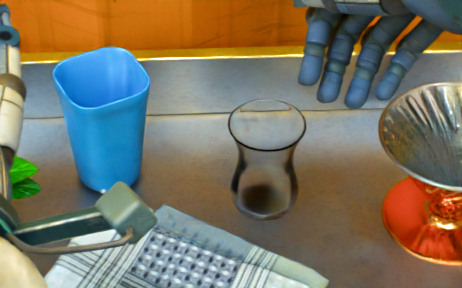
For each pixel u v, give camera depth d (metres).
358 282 0.864
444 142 0.900
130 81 0.912
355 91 0.750
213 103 0.992
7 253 0.525
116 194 0.556
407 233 0.893
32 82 0.967
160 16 0.961
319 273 0.870
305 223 0.907
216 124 0.990
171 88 0.979
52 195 0.928
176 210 0.889
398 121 0.880
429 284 0.863
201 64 0.963
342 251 0.886
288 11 1.008
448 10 0.629
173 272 0.843
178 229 0.880
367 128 0.987
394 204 0.916
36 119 0.994
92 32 0.975
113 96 0.929
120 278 0.838
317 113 1.001
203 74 0.970
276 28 1.020
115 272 0.841
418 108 0.890
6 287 0.515
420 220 0.903
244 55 0.962
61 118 0.995
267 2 0.998
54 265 0.842
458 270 0.873
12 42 0.671
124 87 0.921
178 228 0.881
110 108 0.858
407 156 0.882
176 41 0.979
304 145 0.971
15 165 0.885
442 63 0.975
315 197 0.927
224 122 0.992
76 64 0.899
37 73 0.961
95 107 0.852
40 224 0.572
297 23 1.017
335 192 0.931
